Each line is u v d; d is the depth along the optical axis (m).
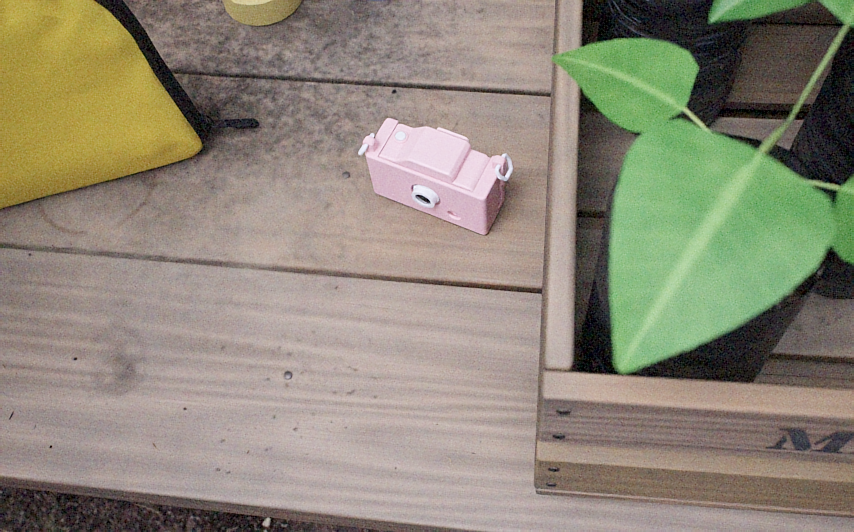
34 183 0.594
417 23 0.675
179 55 0.676
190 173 0.627
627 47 0.334
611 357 0.426
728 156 0.259
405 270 0.582
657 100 0.321
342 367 0.554
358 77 0.656
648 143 0.258
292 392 0.549
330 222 0.602
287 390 0.550
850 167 0.430
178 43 0.680
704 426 0.370
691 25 0.491
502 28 0.668
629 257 0.254
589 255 0.553
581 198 0.571
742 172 0.258
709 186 0.256
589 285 0.544
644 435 0.387
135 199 0.619
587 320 0.450
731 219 0.253
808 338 0.520
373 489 0.519
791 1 0.295
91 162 0.588
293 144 0.631
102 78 0.532
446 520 0.509
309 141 0.633
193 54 0.675
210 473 0.529
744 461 0.429
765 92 0.599
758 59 0.612
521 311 0.564
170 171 0.627
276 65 0.664
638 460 0.432
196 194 0.619
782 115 0.618
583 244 0.557
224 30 0.684
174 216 0.612
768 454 0.396
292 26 0.681
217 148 0.634
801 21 0.616
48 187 0.605
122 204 0.618
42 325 0.580
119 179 0.627
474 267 0.580
